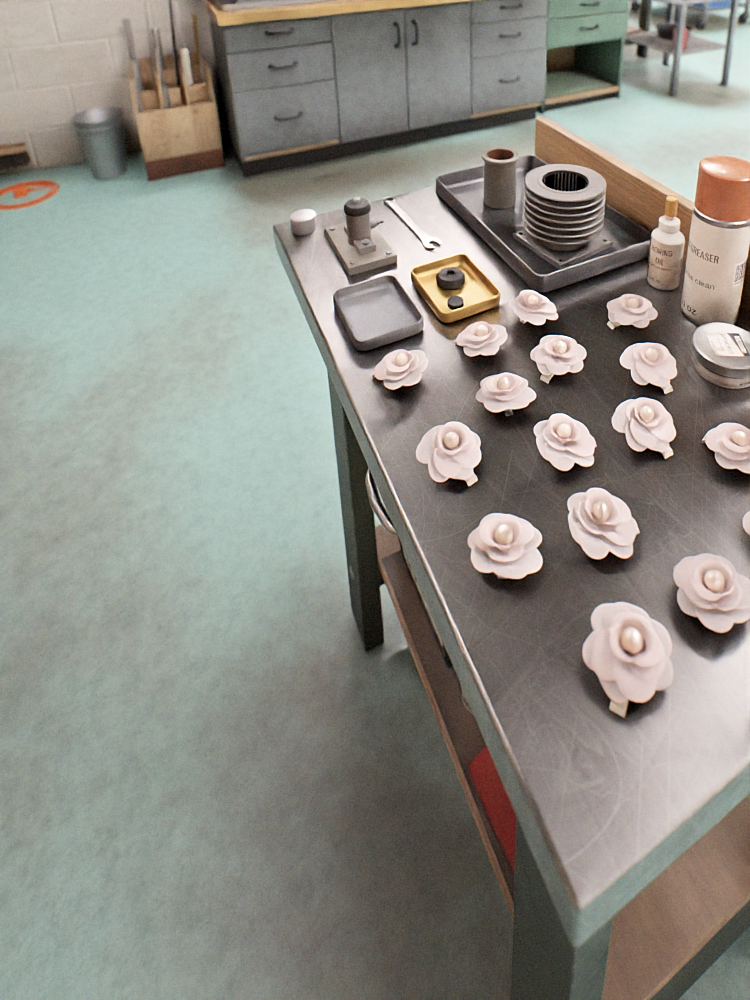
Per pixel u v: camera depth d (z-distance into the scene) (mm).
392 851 960
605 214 1007
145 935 884
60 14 3000
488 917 899
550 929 534
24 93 3027
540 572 505
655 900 766
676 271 833
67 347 1976
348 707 1125
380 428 636
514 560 497
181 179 3053
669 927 747
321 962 862
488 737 431
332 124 3129
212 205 2815
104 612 1269
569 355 694
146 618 1259
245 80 2871
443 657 997
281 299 2196
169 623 1251
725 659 449
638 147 3397
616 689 424
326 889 924
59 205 2817
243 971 855
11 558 1369
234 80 2848
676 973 728
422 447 595
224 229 2626
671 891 773
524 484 578
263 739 1083
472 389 684
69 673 1173
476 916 900
